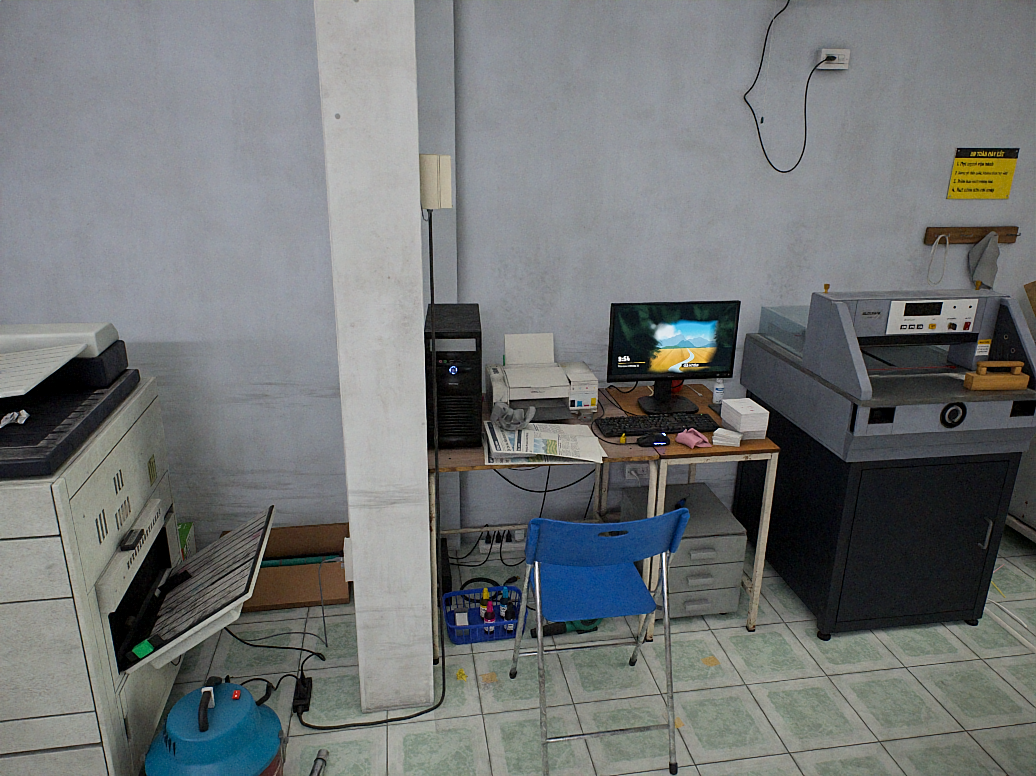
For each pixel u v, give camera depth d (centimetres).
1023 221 341.1
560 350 322.6
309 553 322.4
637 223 310.7
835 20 298.4
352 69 183.7
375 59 183.8
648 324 285.0
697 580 281.6
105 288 283.6
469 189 294.8
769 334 326.2
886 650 279.0
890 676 265.8
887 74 308.9
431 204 205.2
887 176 323.0
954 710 251.0
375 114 187.8
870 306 267.1
